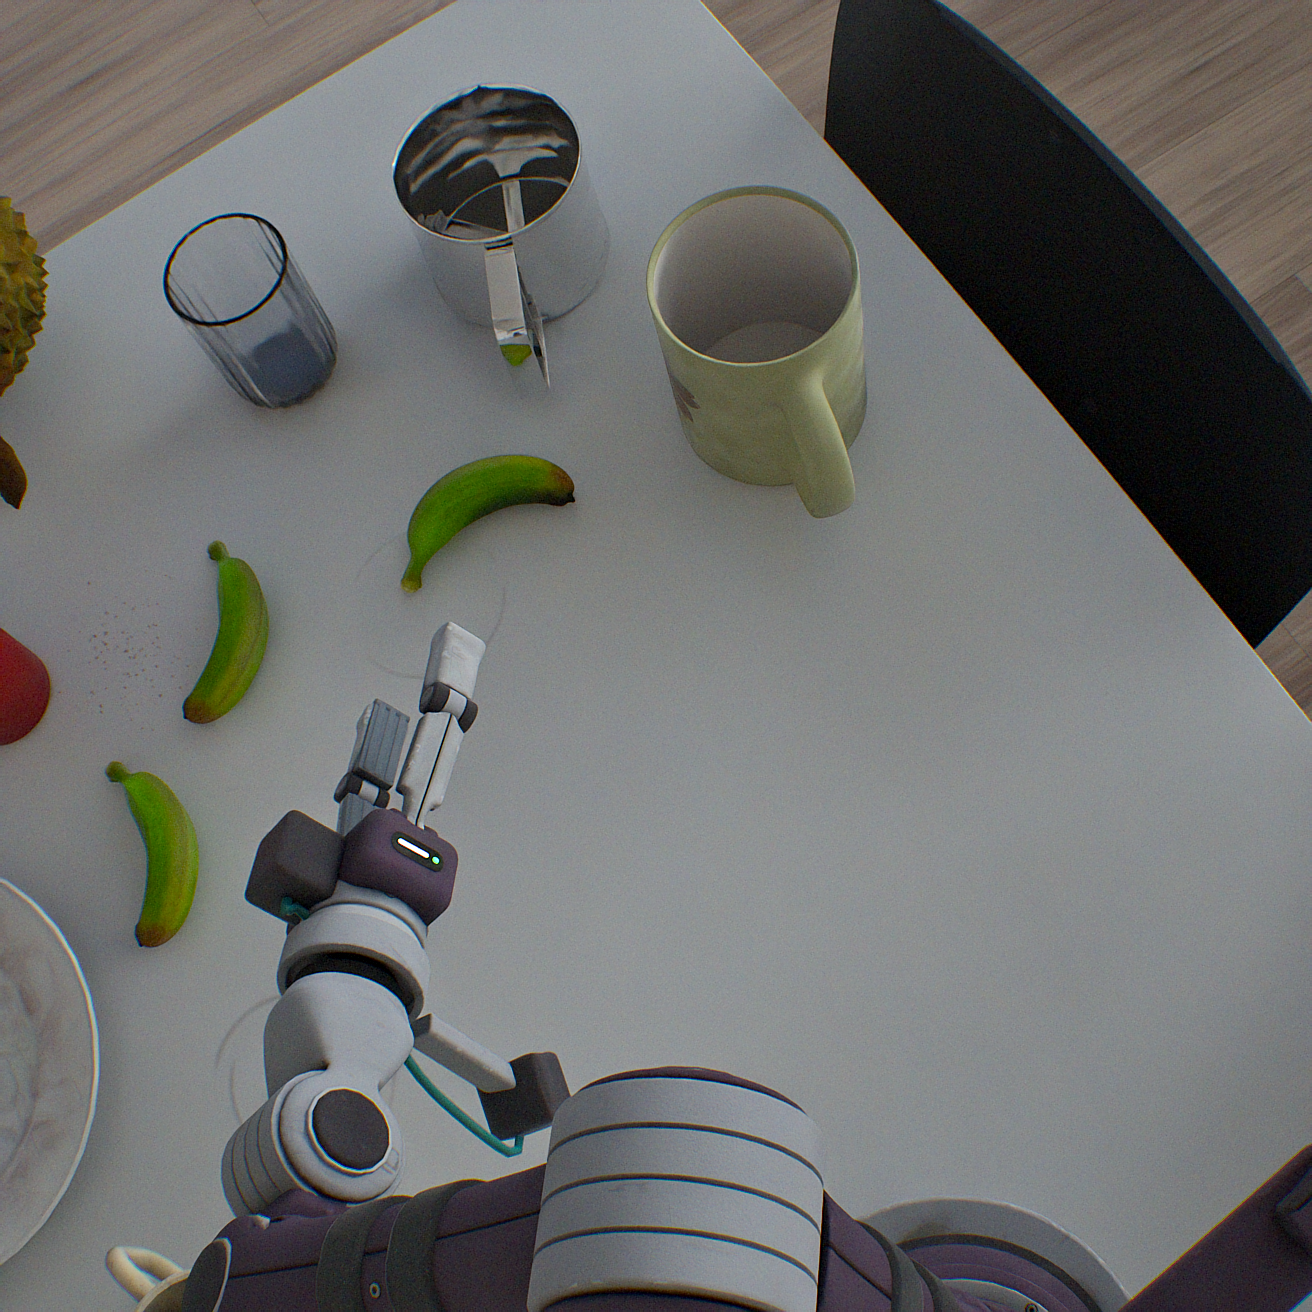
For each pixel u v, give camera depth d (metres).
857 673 0.850
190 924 0.849
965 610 0.853
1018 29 1.873
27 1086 0.824
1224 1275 0.618
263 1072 0.819
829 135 1.049
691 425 0.867
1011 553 0.861
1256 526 0.883
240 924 0.846
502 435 0.920
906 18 0.927
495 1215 0.375
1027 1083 0.772
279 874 0.529
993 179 0.955
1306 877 0.787
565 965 0.818
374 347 0.949
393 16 1.992
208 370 0.959
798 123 0.965
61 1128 0.802
